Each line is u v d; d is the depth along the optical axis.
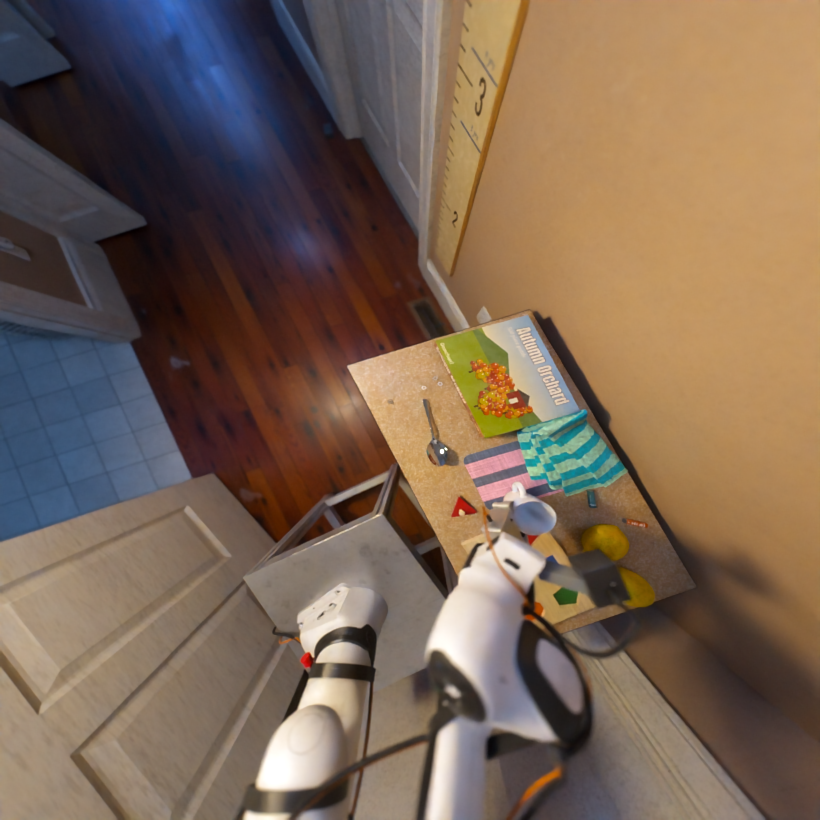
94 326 1.178
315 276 1.395
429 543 1.145
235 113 1.479
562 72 0.346
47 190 1.124
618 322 0.458
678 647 0.742
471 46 0.433
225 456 1.314
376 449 1.316
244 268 1.400
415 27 0.675
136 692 0.624
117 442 1.321
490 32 0.391
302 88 1.492
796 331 0.270
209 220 1.424
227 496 1.252
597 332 0.513
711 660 0.692
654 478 0.571
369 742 0.804
